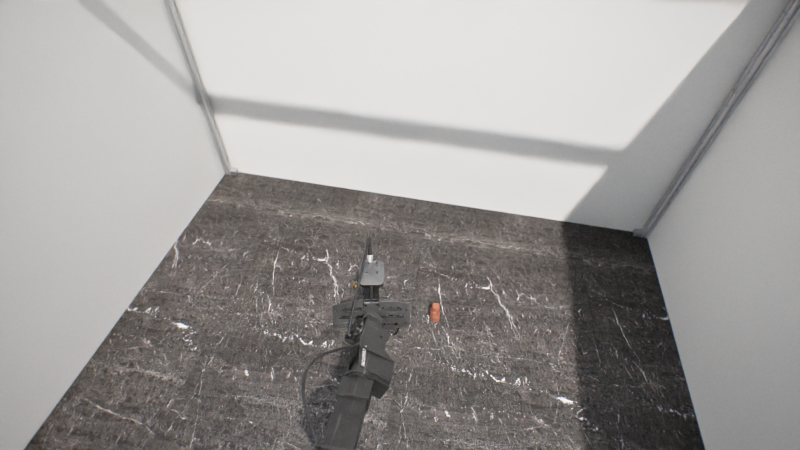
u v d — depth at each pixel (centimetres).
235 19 104.9
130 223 103.3
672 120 102.5
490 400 93.8
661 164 111.6
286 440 87.0
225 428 88.2
